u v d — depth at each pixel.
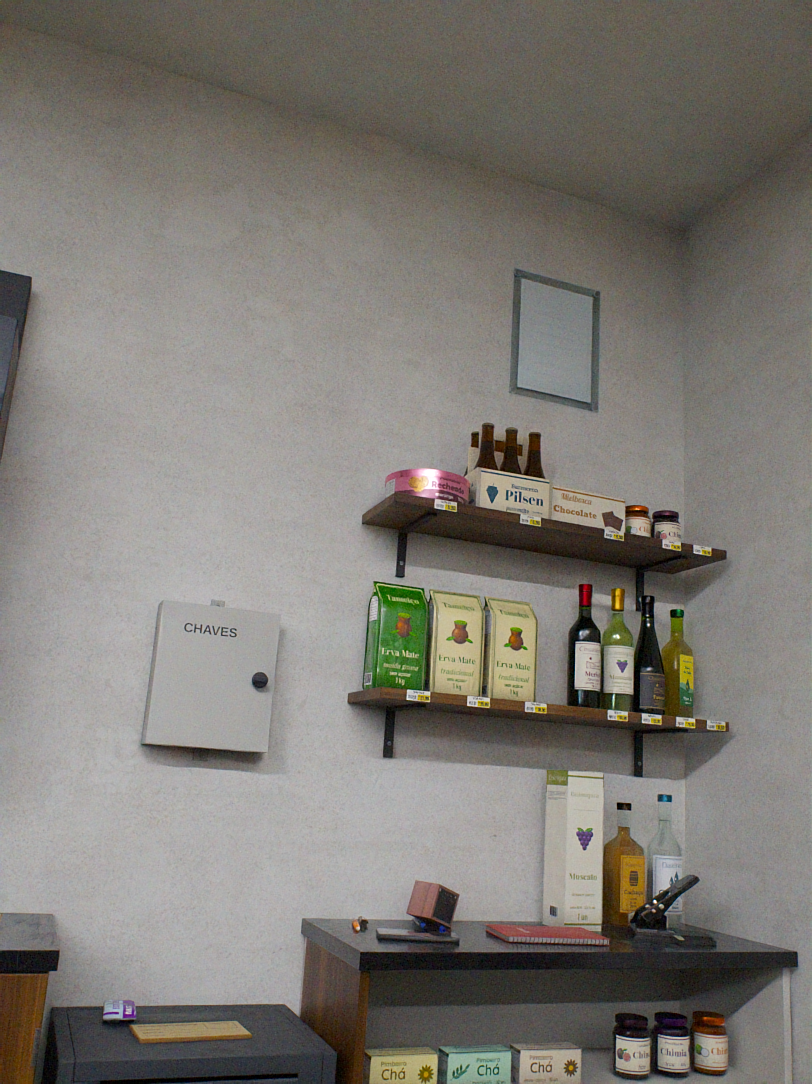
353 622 2.118
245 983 1.886
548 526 2.101
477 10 1.988
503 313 2.430
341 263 2.288
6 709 1.828
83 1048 1.507
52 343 2.000
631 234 2.639
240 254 2.197
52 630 1.887
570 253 2.548
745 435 2.328
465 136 2.380
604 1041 2.119
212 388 2.108
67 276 2.040
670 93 2.186
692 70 2.111
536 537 2.182
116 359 2.042
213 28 2.084
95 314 2.045
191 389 2.090
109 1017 1.655
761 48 2.035
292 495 2.126
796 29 1.978
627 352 2.551
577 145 2.385
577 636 2.211
